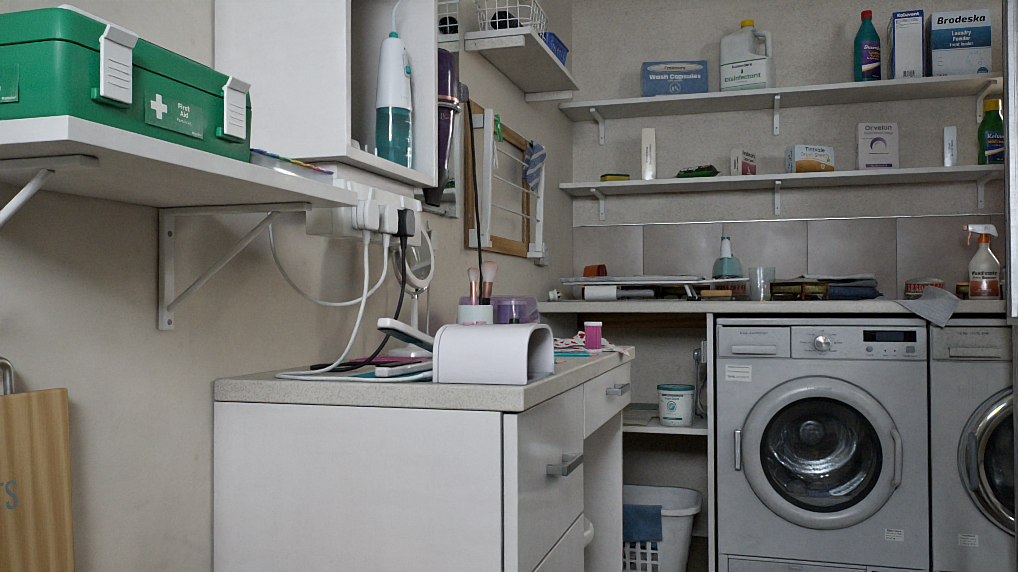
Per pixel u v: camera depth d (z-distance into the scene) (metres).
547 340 1.183
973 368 2.431
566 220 3.286
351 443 1.090
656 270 3.292
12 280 0.846
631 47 3.342
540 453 1.142
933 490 2.456
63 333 0.907
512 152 2.572
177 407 1.084
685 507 2.917
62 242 0.907
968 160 2.994
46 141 0.614
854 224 3.089
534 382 1.089
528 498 1.081
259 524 1.127
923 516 2.462
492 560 1.034
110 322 0.973
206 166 0.760
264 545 1.124
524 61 2.349
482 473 1.039
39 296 0.877
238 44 1.147
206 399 1.141
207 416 1.142
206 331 1.142
